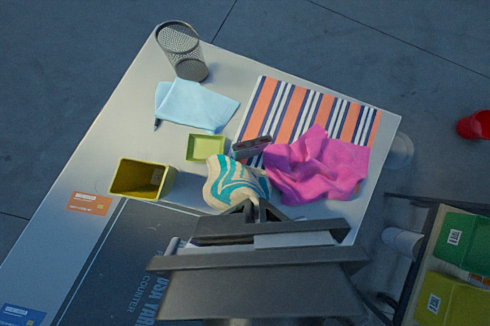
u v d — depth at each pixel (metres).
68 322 0.307
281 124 0.387
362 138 0.408
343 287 0.057
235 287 0.061
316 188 0.351
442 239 0.948
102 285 0.318
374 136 0.413
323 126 0.399
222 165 0.319
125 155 0.344
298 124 0.392
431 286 0.898
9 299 0.302
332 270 0.062
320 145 0.358
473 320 0.870
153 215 0.339
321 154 0.379
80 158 0.334
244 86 0.387
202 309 0.056
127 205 0.335
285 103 0.392
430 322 0.844
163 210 0.342
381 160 0.413
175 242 0.084
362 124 0.411
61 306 0.308
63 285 0.313
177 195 0.350
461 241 0.872
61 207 0.323
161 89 0.348
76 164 0.332
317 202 0.385
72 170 0.331
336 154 0.391
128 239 0.330
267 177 0.356
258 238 0.078
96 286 0.317
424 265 0.950
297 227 0.078
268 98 0.388
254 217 0.132
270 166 0.364
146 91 0.360
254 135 0.377
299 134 0.390
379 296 1.324
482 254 0.942
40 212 0.319
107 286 0.319
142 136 0.351
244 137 0.374
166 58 0.371
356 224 0.392
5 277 0.304
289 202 0.347
